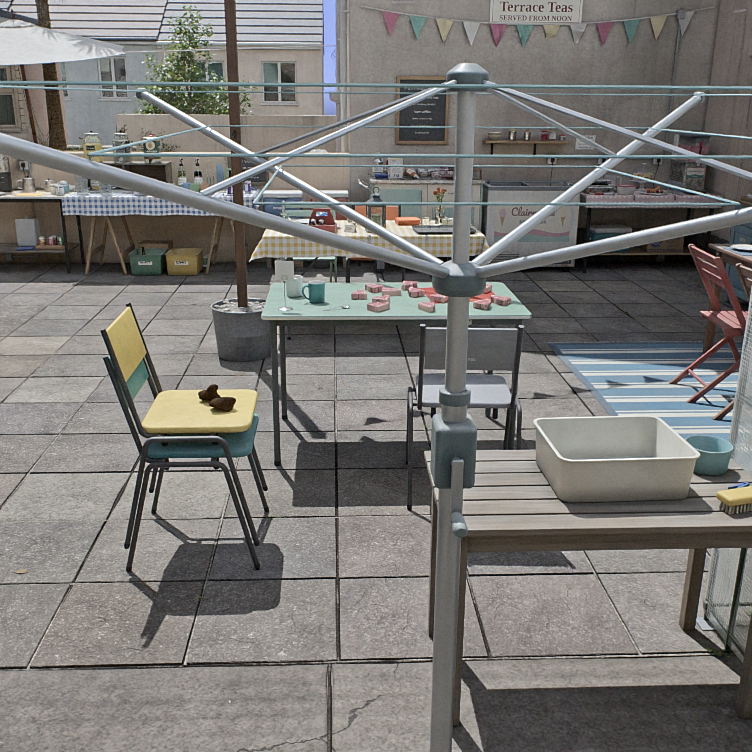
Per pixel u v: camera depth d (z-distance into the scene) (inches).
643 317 263.20
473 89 55.59
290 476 151.27
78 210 308.87
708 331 221.63
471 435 62.68
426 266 57.18
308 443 165.72
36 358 218.27
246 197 310.27
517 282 312.18
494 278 318.30
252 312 211.72
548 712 93.47
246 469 154.06
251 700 95.16
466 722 91.92
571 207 321.52
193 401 124.87
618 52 327.66
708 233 326.43
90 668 100.58
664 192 326.08
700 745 88.87
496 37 323.08
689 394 194.33
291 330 245.88
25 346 228.62
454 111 331.93
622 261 353.99
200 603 113.43
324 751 87.81
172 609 111.81
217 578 119.09
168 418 118.21
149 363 127.60
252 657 102.35
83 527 132.91
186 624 108.67
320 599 114.28
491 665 101.22
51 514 136.98
